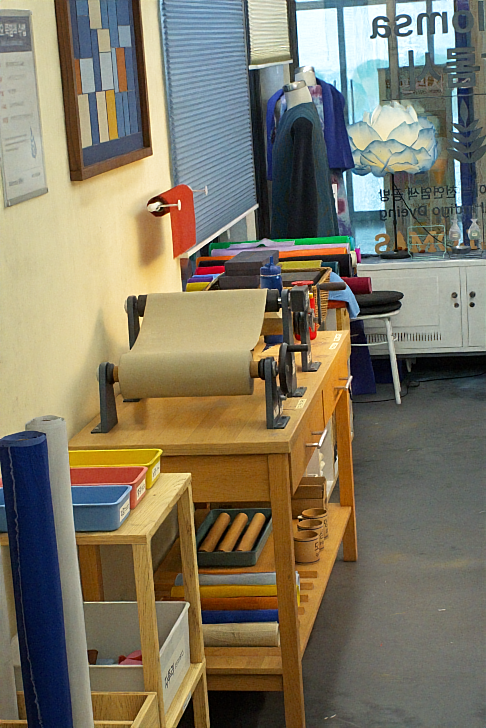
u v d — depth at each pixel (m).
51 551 2.693
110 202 4.540
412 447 6.791
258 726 4.132
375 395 7.814
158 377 4.021
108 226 4.509
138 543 3.072
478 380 7.987
